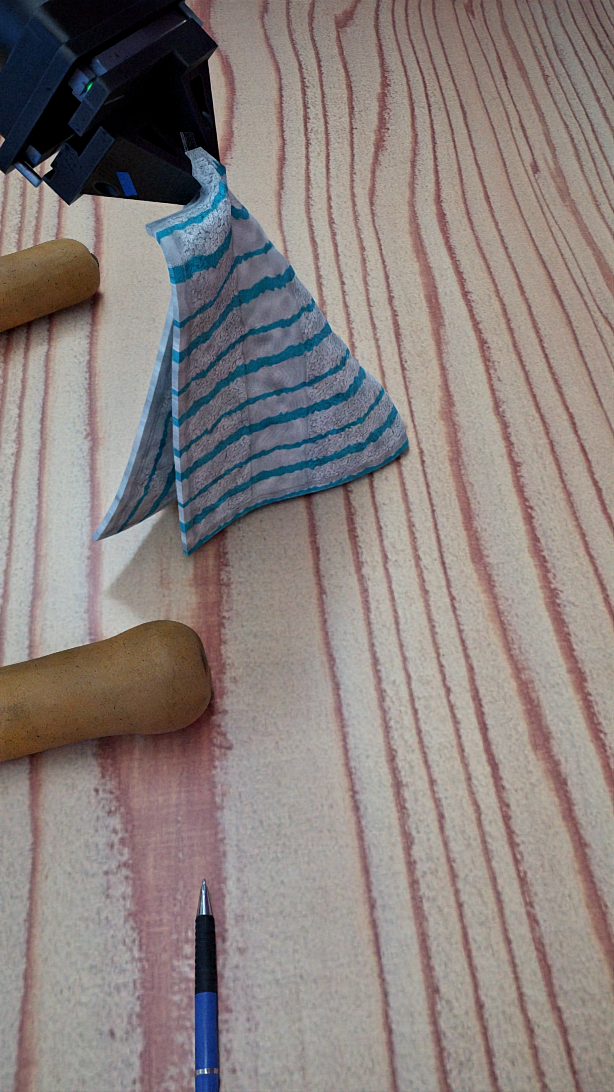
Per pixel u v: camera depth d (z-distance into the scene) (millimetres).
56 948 446
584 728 515
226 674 536
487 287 748
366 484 622
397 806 488
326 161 859
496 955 444
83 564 583
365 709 522
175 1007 430
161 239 422
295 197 824
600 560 584
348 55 982
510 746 508
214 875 467
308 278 755
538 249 778
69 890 462
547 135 885
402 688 530
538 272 759
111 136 407
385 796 491
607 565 581
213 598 567
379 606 563
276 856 472
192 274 431
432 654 543
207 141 441
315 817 485
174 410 483
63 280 700
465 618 558
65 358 698
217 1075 407
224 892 462
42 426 655
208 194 439
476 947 446
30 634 552
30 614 561
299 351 528
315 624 556
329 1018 427
